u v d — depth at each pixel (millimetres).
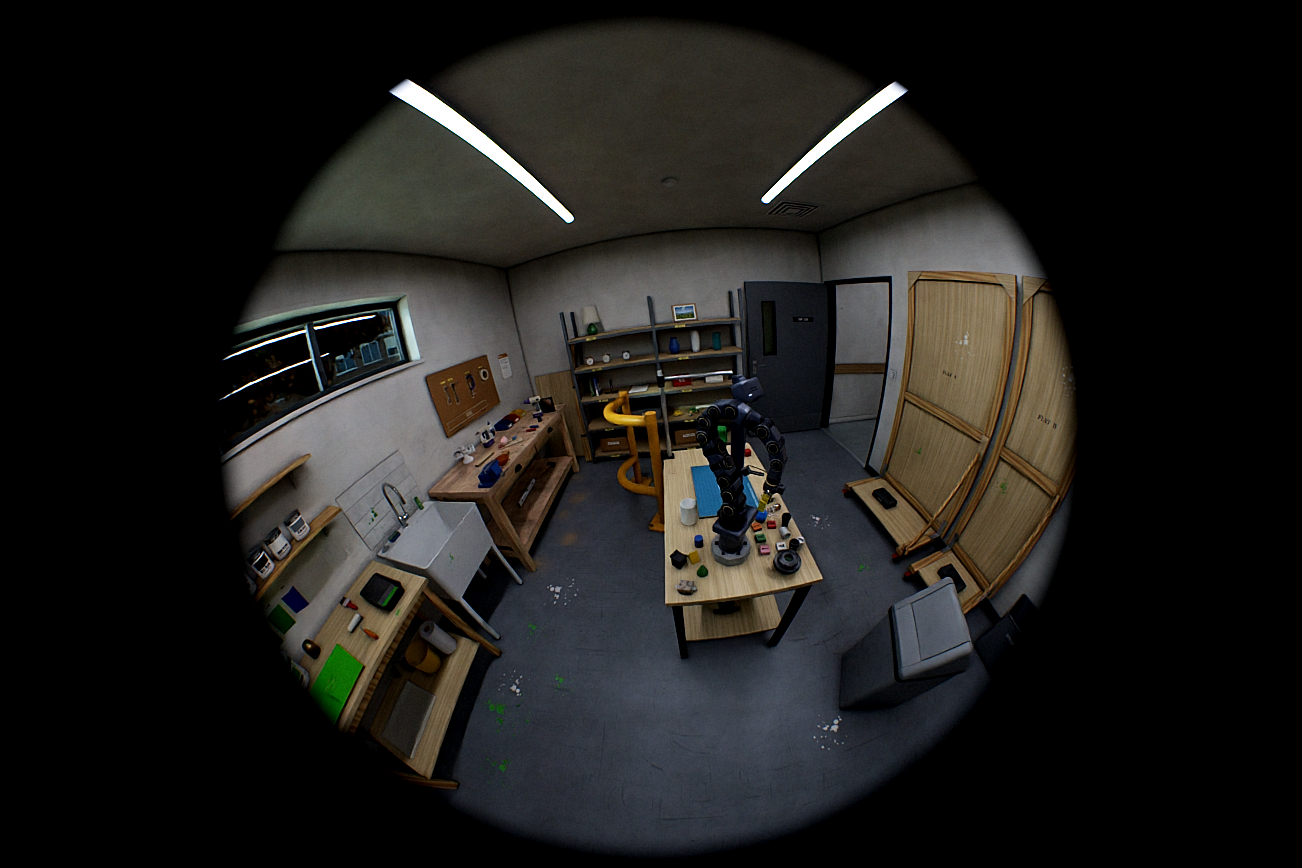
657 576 1816
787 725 719
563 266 2764
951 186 488
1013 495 605
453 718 751
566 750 719
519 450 2015
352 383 1057
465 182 807
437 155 506
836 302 2758
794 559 841
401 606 733
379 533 1078
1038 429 430
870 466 2339
